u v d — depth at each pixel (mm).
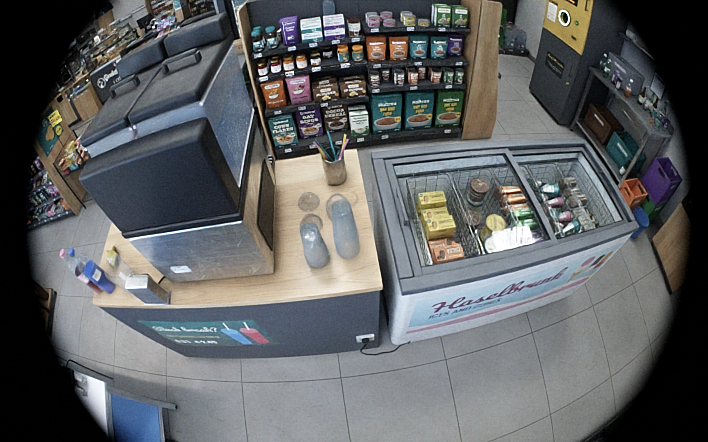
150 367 1544
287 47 1866
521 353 1547
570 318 1621
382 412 1433
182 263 842
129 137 3207
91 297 1837
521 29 3793
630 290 1634
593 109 2399
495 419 1323
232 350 1459
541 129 2764
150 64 649
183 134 517
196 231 728
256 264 893
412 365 1590
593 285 1730
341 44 2000
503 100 3071
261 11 1805
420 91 2267
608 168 2420
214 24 620
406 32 2120
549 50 2512
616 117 2397
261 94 2218
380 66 2066
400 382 1534
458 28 1871
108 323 1710
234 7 2910
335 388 1532
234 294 944
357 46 1959
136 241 722
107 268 1005
